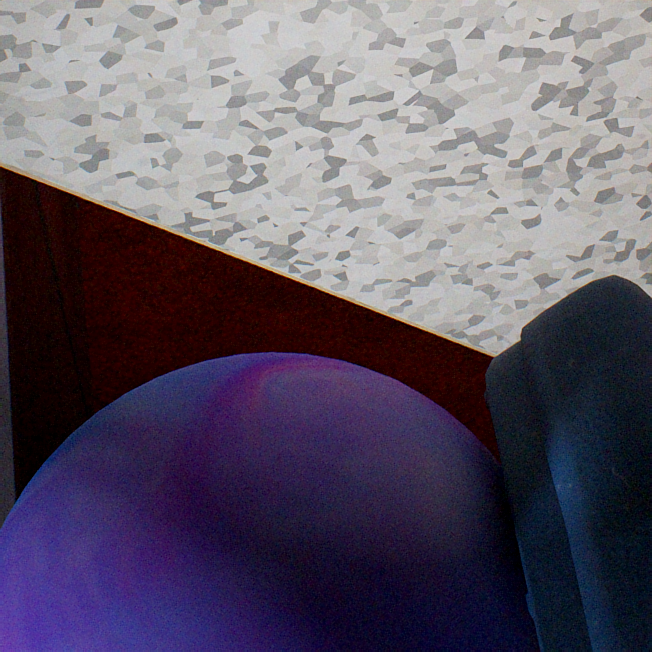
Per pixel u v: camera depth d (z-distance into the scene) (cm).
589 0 24.2
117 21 22.7
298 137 25.2
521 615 9.9
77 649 9.4
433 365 179.4
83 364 124.7
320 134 25.3
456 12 23.9
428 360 178.4
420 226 27.5
